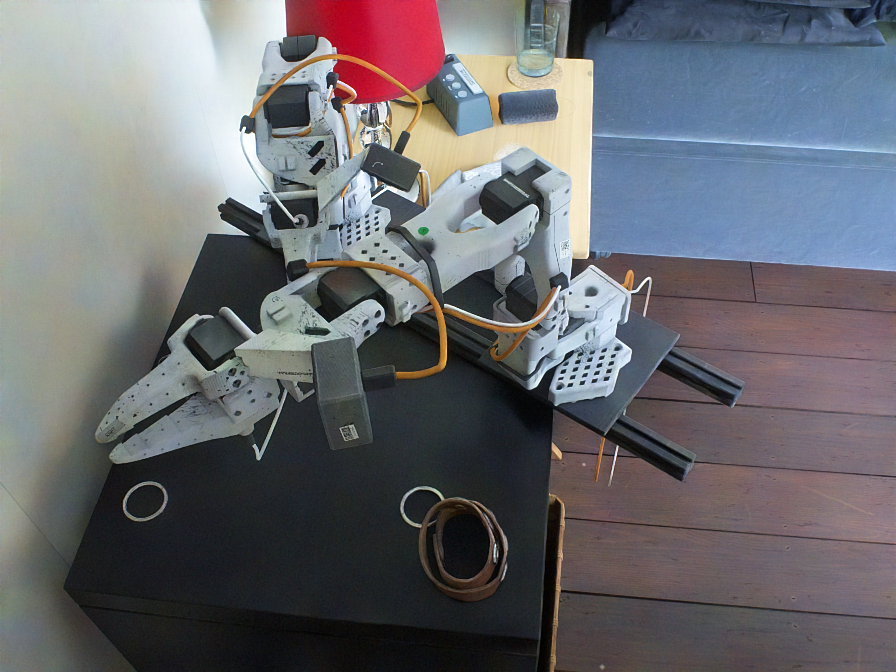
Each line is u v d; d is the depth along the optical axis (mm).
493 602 696
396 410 817
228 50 1183
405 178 671
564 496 1625
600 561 1541
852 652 1420
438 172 1325
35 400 782
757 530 1566
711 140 1664
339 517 749
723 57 1522
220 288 923
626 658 1430
